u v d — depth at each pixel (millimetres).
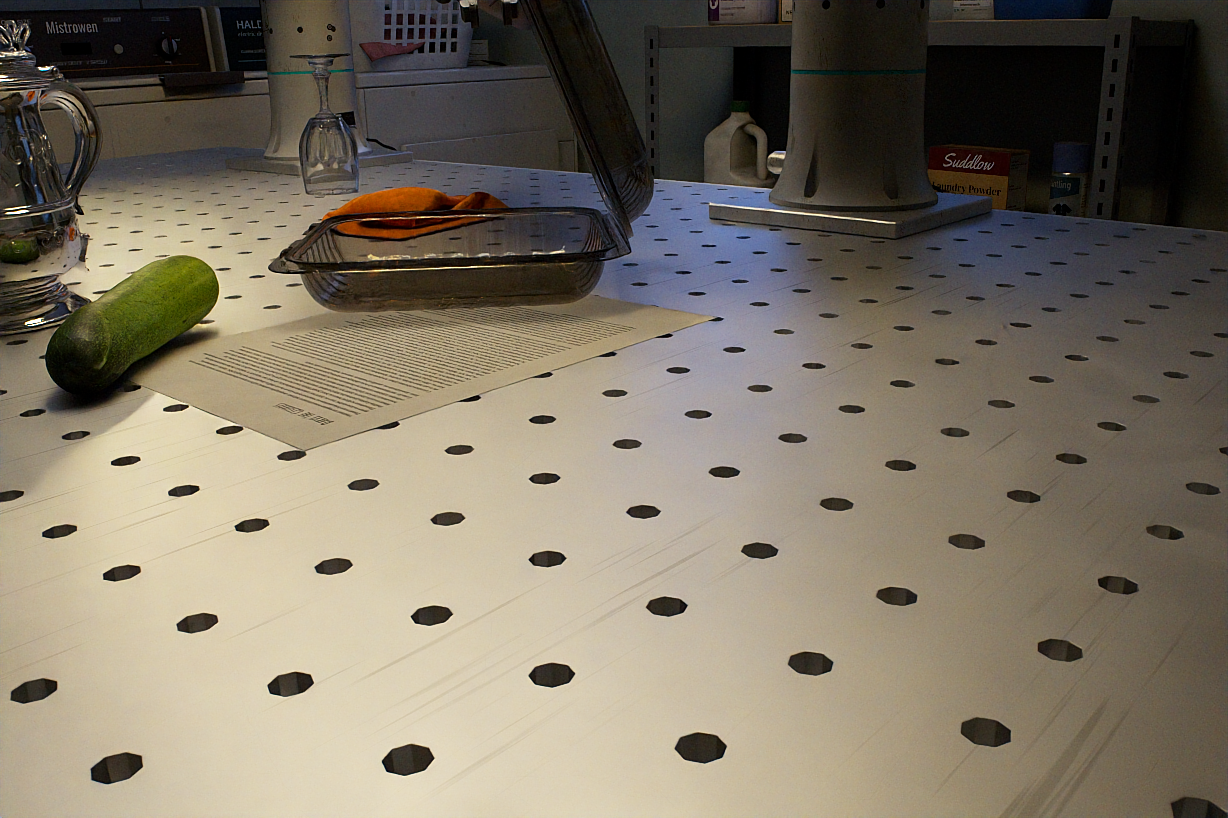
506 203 1182
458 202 1088
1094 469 432
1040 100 2159
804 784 253
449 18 2652
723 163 2376
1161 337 617
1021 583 343
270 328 677
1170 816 238
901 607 331
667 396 532
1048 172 2186
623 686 294
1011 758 260
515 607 337
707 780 255
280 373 583
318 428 497
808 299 722
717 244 920
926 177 1013
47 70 722
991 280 768
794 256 864
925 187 1005
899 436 472
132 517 406
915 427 483
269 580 356
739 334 640
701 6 2639
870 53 949
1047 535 376
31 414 534
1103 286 745
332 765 263
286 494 425
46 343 657
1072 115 2125
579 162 3037
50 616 335
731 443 469
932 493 413
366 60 2532
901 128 977
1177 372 554
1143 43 1739
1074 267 807
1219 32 1912
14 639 322
